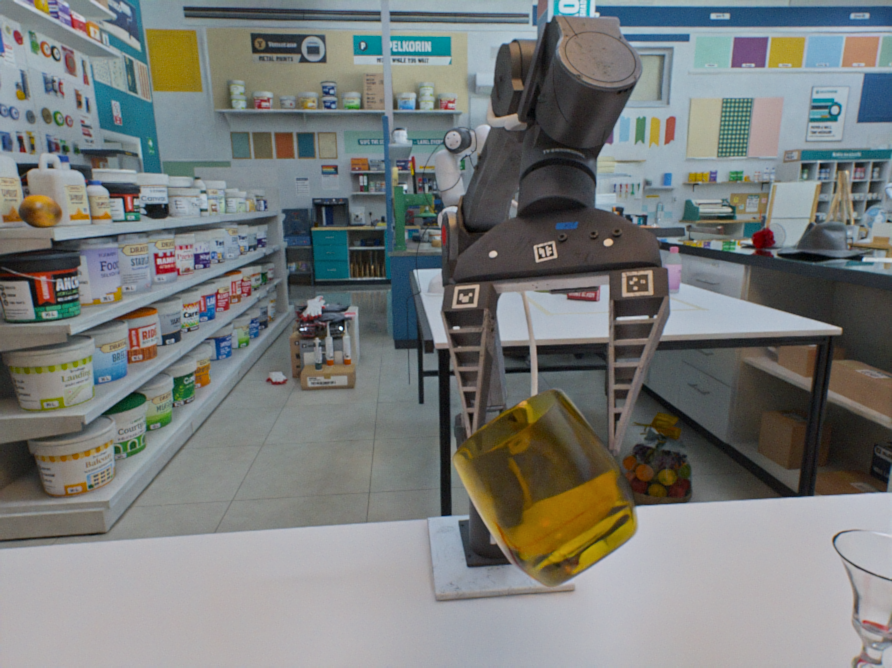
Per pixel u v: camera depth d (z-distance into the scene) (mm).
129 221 2776
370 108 8777
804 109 9673
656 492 2389
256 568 726
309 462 2927
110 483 2445
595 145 417
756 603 656
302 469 2852
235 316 4278
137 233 2807
